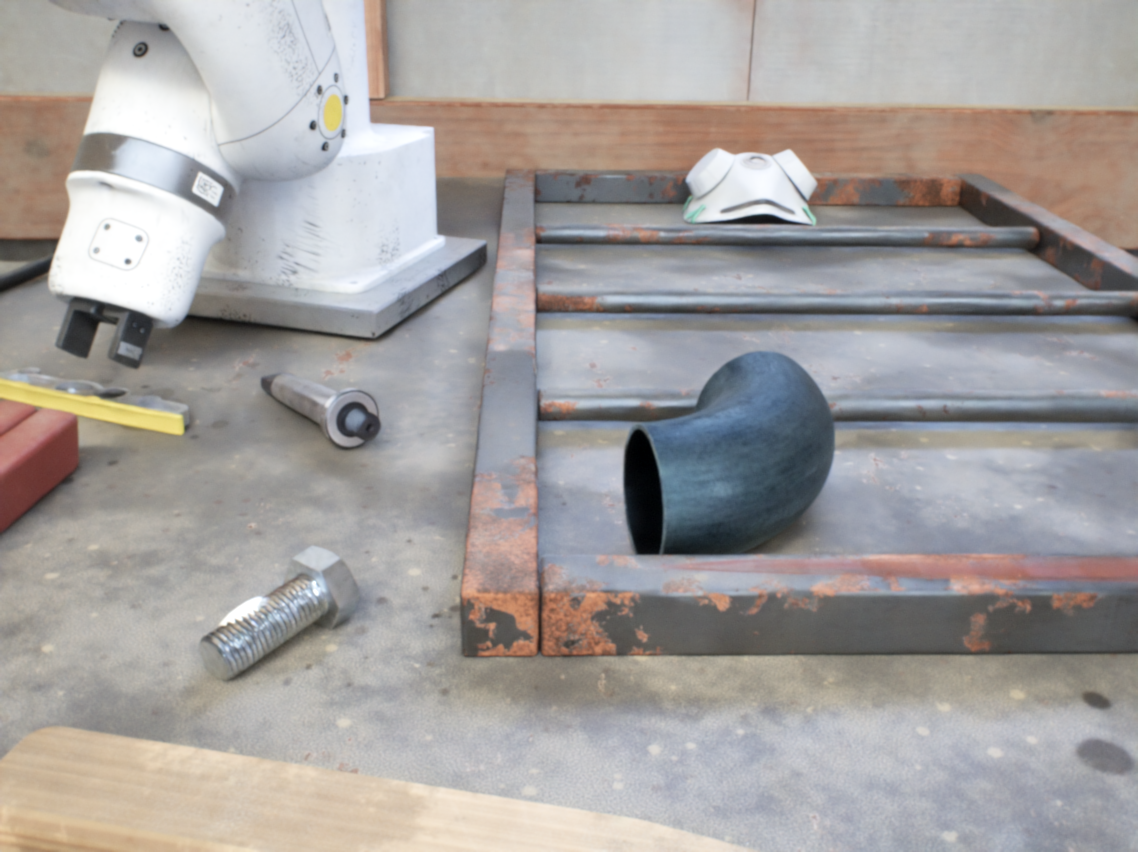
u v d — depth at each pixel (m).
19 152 1.095
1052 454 0.520
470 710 0.341
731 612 0.362
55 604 0.390
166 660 0.362
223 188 0.561
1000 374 0.615
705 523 0.390
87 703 0.341
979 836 0.297
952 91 1.142
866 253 0.847
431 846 0.233
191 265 0.551
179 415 0.520
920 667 0.365
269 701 0.343
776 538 0.442
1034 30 1.121
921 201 0.997
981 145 1.124
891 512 0.464
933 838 0.296
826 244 0.839
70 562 0.416
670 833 0.238
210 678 0.353
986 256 0.845
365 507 0.460
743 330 0.676
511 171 0.985
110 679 0.352
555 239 0.829
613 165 1.120
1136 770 0.322
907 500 0.474
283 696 0.346
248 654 0.350
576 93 1.130
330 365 0.609
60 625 0.379
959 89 1.141
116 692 0.346
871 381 0.601
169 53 0.541
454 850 0.232
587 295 0.676
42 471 0.453
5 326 0.659
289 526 0.444
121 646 0.368
